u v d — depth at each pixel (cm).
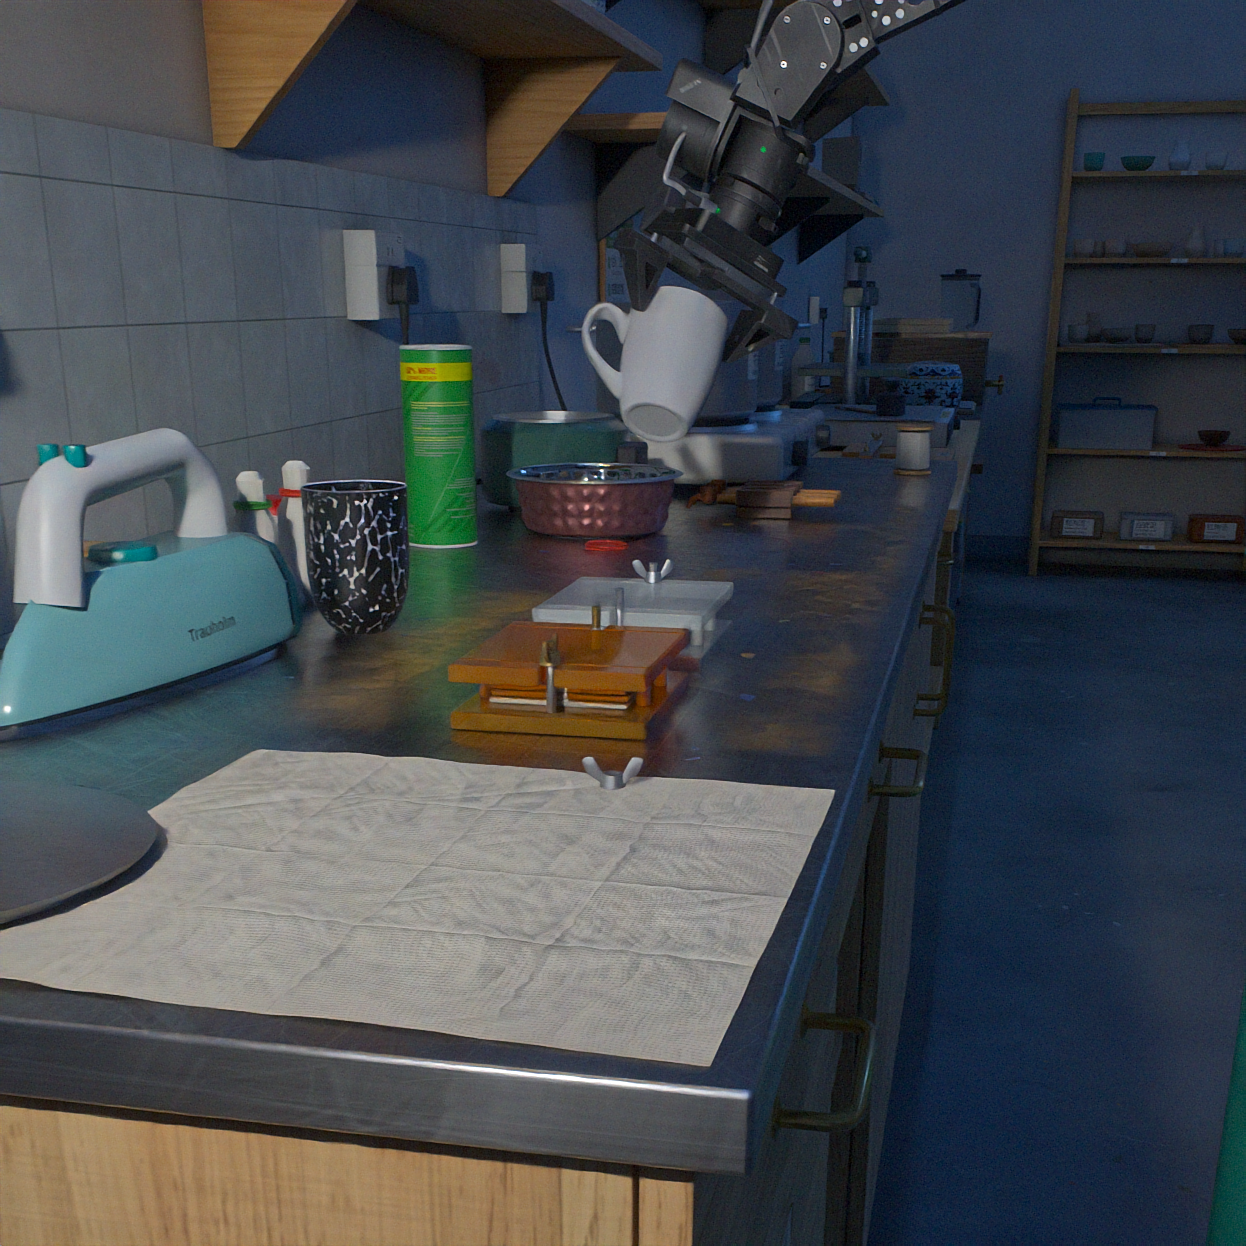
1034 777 388.6
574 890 65.5
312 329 160.8
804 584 134.2
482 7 169.0
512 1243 54.2
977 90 637.1
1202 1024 257.9
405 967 58.1
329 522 109.4
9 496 113.6
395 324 182.4
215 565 101.4
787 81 125.4
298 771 81.6
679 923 62.2
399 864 68.4
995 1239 199.5
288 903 63.8
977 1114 229.8
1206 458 665.5
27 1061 54.6
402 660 106.5
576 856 69.4
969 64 634.6
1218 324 647.5
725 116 128.5
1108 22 619.8
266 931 60.9
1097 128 632.8
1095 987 271.7
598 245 271.5
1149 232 641.5
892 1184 211.7
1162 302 649.1
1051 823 355.1
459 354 147.2
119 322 125.8
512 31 184.7
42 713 88.5
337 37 163.1
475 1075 51.1
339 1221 55.4
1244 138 623.5
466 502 152.0
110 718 92.0
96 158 120.9
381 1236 55.3
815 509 180.0
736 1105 49.5
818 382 587.2
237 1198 56.0
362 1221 55.2
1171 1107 231.8
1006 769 395.0
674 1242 52.8
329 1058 52.0
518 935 60.3
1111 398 647.7
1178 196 635.0
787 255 497.4
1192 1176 213.8
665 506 160.3
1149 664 506.1
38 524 88.5
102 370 124.0
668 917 62.8
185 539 104.9
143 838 68.5
